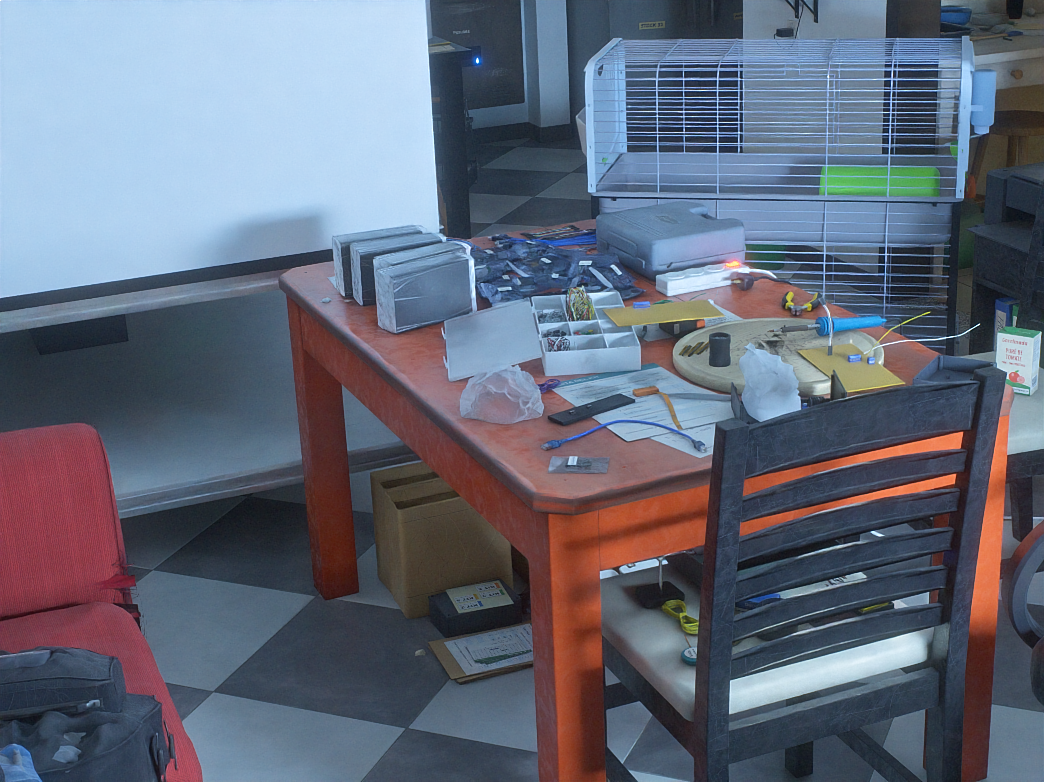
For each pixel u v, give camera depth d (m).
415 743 3.228
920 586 2.487
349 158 3.747
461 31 7.725
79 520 2.931
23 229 3.528
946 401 2.336
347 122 3.719
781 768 3.097
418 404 2.881
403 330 3.184
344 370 3.327
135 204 3.600
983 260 4.430
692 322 3.080
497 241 3.721
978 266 4.454
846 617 2.635
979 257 4.443
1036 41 5.686
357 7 3.648
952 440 2.764
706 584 2.324
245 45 3.583
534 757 3.166
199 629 3.691
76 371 4.589
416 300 3.184
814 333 3.017
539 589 2.569
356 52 3.678
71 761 1.977
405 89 3.746
